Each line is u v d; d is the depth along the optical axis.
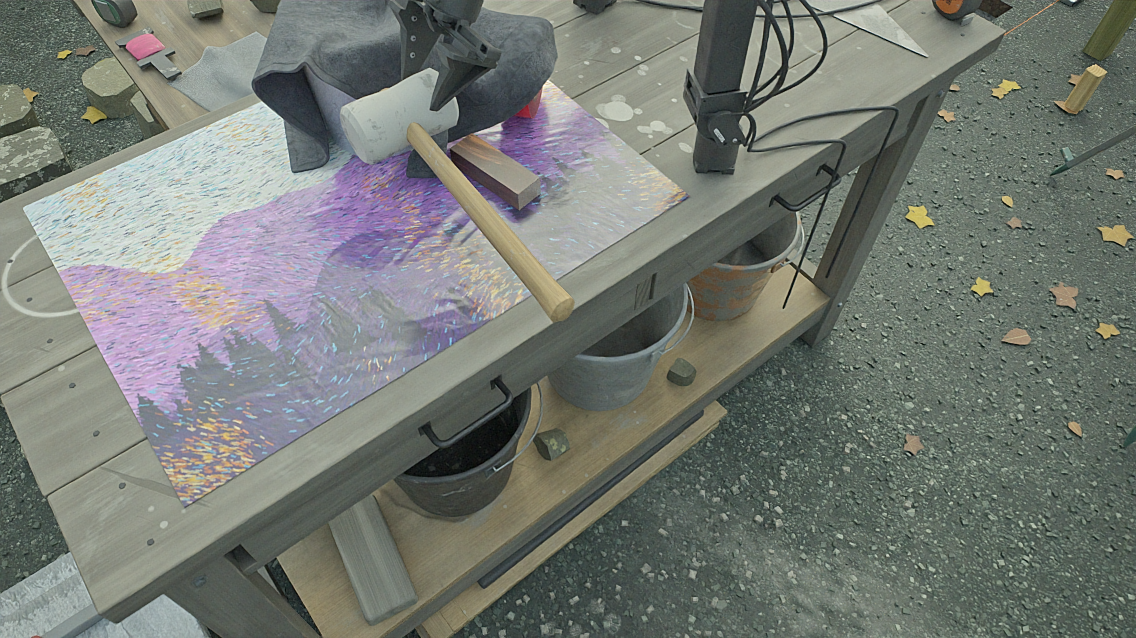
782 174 1.109
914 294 2.090
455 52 0.785
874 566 1.671
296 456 0.856
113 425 0.877
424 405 0.894
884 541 1.702
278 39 0.974
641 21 1.315
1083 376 1.944
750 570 1.665
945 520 1.730
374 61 0.967
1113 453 1.824
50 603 1.513
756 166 1.117
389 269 1.005
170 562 0.788
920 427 1.862
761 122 1.171
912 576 1.659
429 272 1.002
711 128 1.014
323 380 0.910
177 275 0.998
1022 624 1.601
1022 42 2.726
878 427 1.862
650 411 1.658
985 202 2.285
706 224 1.055
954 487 1.774
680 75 1.234
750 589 1.637
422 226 1.047
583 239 1.035
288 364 0.922
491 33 1.072
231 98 1.442
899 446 1.833
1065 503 1.753
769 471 1.796
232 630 1.014
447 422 1.031
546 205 1.070
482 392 1.038
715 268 1.585
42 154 2.269
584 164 1.116
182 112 1.423
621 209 1.066
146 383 0.907
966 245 2.190
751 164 1.119
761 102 0.936
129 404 0.892
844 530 1.716
